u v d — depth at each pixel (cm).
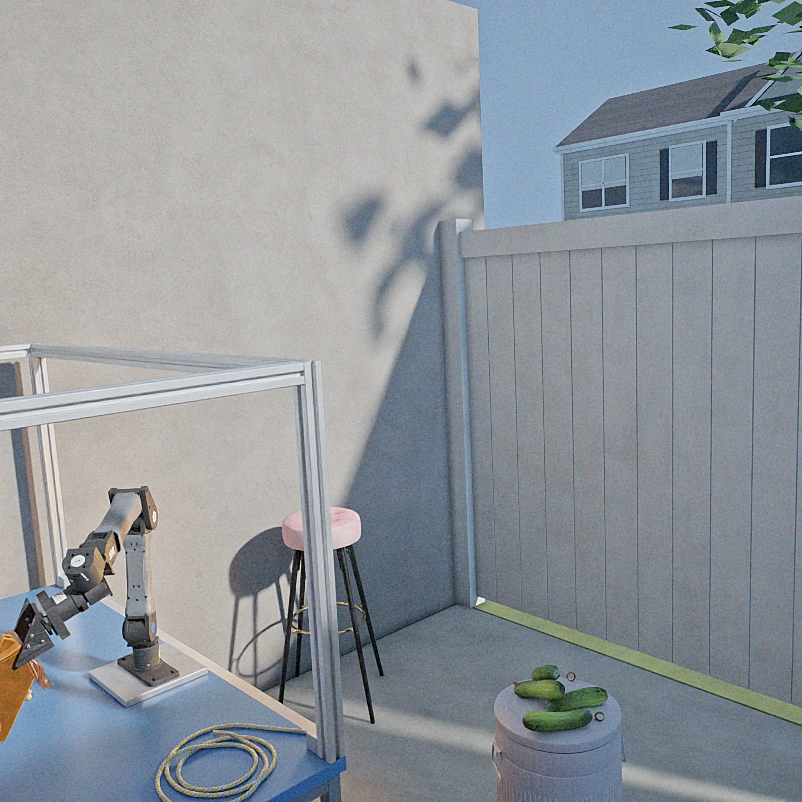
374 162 348.4
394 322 363.3
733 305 284.2
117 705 179.1
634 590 330.7
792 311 269.6
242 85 301.3
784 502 280.2
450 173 381.1
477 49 387.7
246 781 149.2
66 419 113.6
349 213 340.9
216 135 295.4
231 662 316.6
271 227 314.7
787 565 282.4
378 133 348.7
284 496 328.4
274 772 151.5
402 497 374.9
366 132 344.1
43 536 263.0
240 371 133.0
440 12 369.0
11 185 248.5
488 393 375.7
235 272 305.1
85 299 266.8
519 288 353.8
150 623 186.9
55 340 261.1
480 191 396.6
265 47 306.9
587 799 186.3
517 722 192.4
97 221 267.7
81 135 262.0
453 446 391.2
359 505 356.8
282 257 319.2
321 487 147.2
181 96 284.9
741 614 297.5
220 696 180.8
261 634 325.5
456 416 386.9
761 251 274.5
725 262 284.2
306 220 325.9
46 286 257.9
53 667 199.0
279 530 327.9
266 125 309.8
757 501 287.3
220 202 298.6
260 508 320.7
